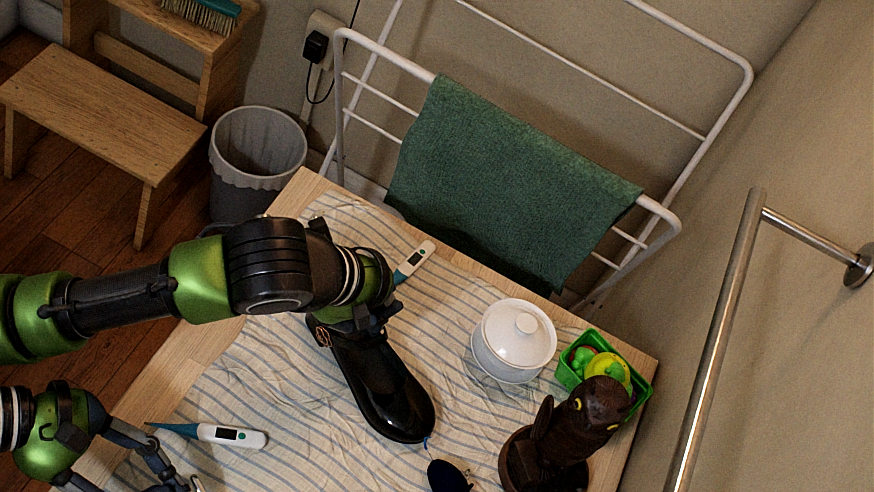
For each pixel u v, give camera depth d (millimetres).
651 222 1646
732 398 932
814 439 716
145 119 2013
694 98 1742
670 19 1504
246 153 2197
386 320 1007
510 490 1076
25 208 2095
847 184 939
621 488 1132
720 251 1273
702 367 679
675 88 1744
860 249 802
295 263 807
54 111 1959
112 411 1016
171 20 1855
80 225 2109
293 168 2021
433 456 1090
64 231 2089
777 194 1156
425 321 1193
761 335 948
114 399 1902
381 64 2002
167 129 2014
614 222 1326
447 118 1293
